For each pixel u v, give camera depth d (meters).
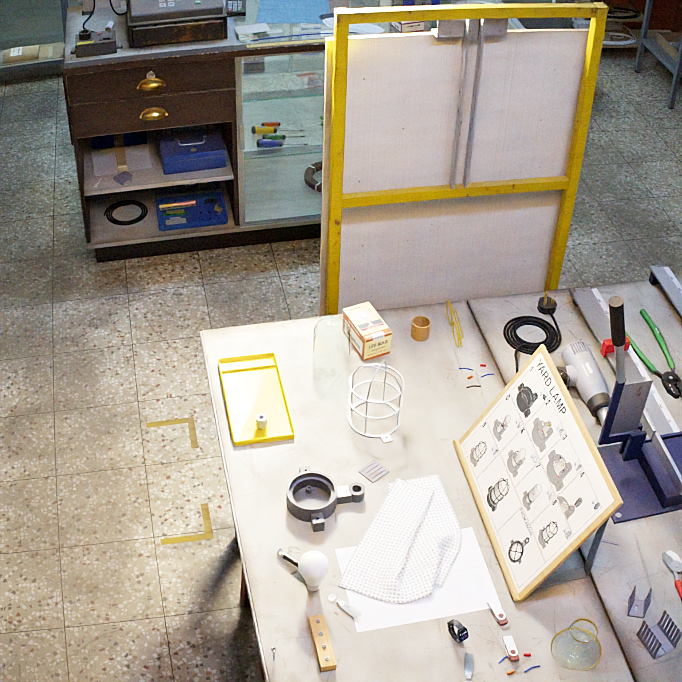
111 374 3.672
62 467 3.334
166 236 4.096
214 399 2.448
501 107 2.608
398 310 2.711
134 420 3.508
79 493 3.255
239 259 4.191
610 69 5.643
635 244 4.367
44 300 3.967
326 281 2.825
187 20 3.583
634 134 5.089
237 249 4.240
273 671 1.905
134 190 4.336
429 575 2.069
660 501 2.225
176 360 3.738
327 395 2.471
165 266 4.145
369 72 2.463
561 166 2.773
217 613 2.940
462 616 2.013
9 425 3.463
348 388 2.491
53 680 2.729
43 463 3.342
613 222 4.484
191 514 3.214
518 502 2.122
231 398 2.446
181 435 3.465
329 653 1.919
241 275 4.114
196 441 3.447
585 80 2.537
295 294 4.036
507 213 2.844
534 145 2.709
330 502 2.171
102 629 2.873
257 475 2.278
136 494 3.265
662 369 2.571
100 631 2.868
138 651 2.825
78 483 3.286
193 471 3.348
